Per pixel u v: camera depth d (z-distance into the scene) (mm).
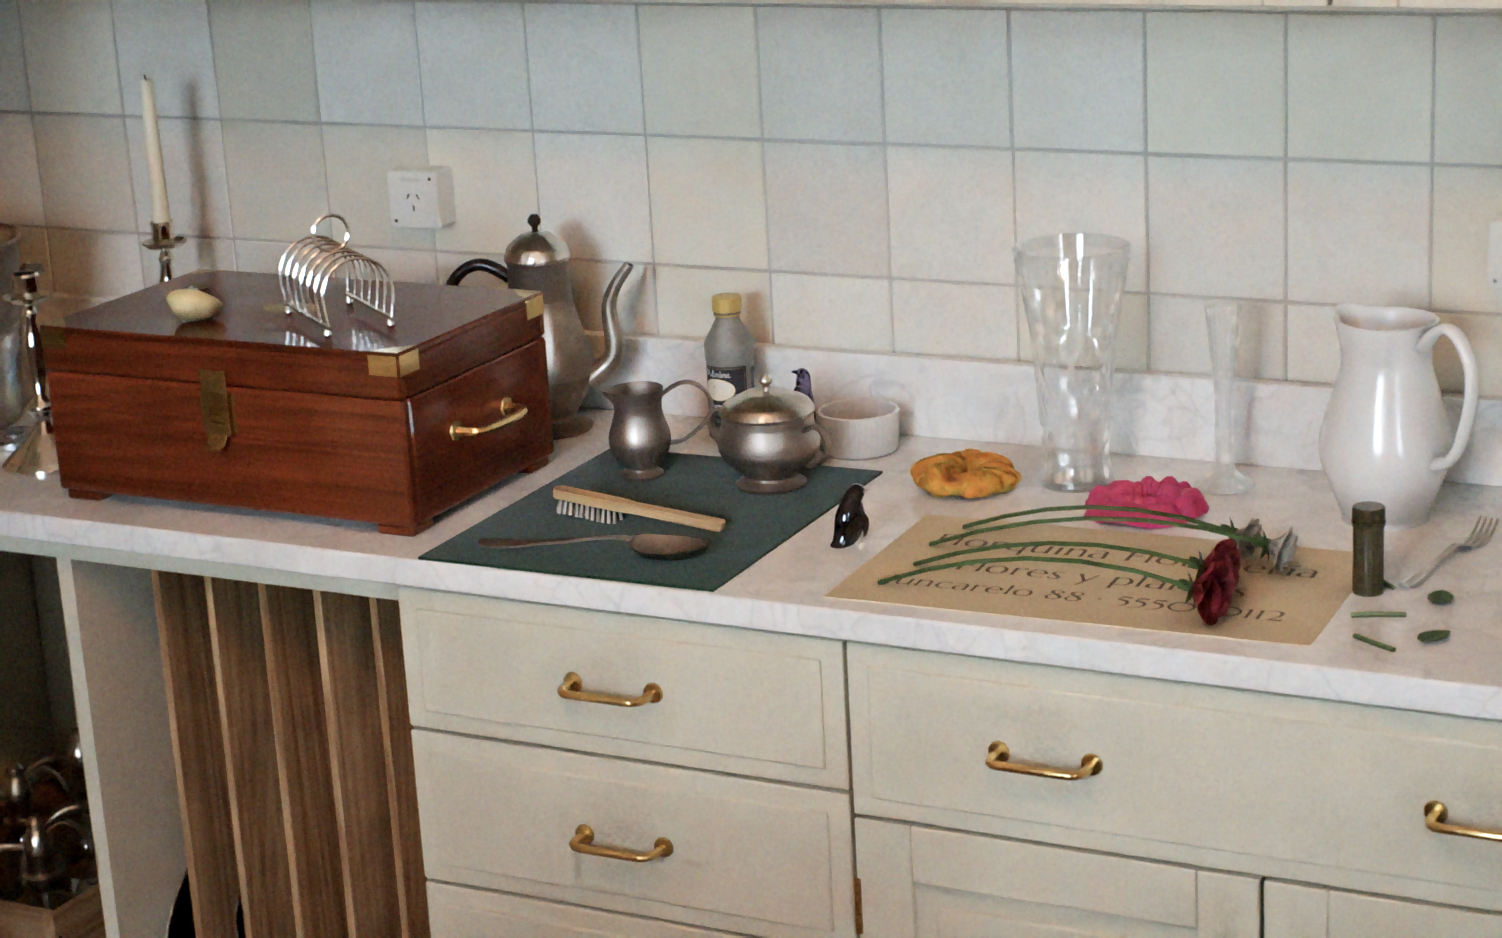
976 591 2636
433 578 2813
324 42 3392
